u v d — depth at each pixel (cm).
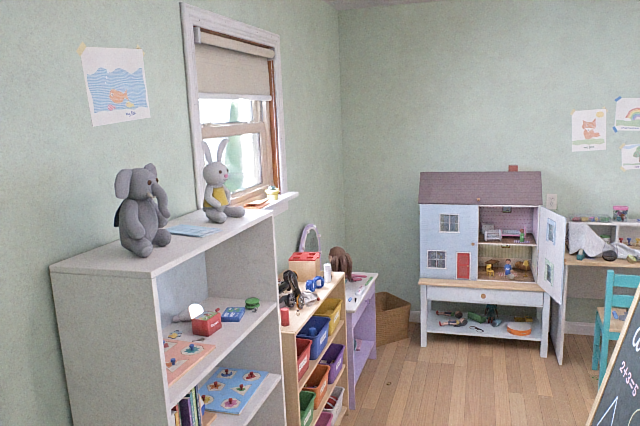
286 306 231.5
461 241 357.1
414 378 330.9
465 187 357.5
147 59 167.9
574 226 338.7
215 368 208.4
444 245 361.2
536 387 313.4
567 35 346.7
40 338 128.3
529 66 357.4
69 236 137.2
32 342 126.0
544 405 294.2
